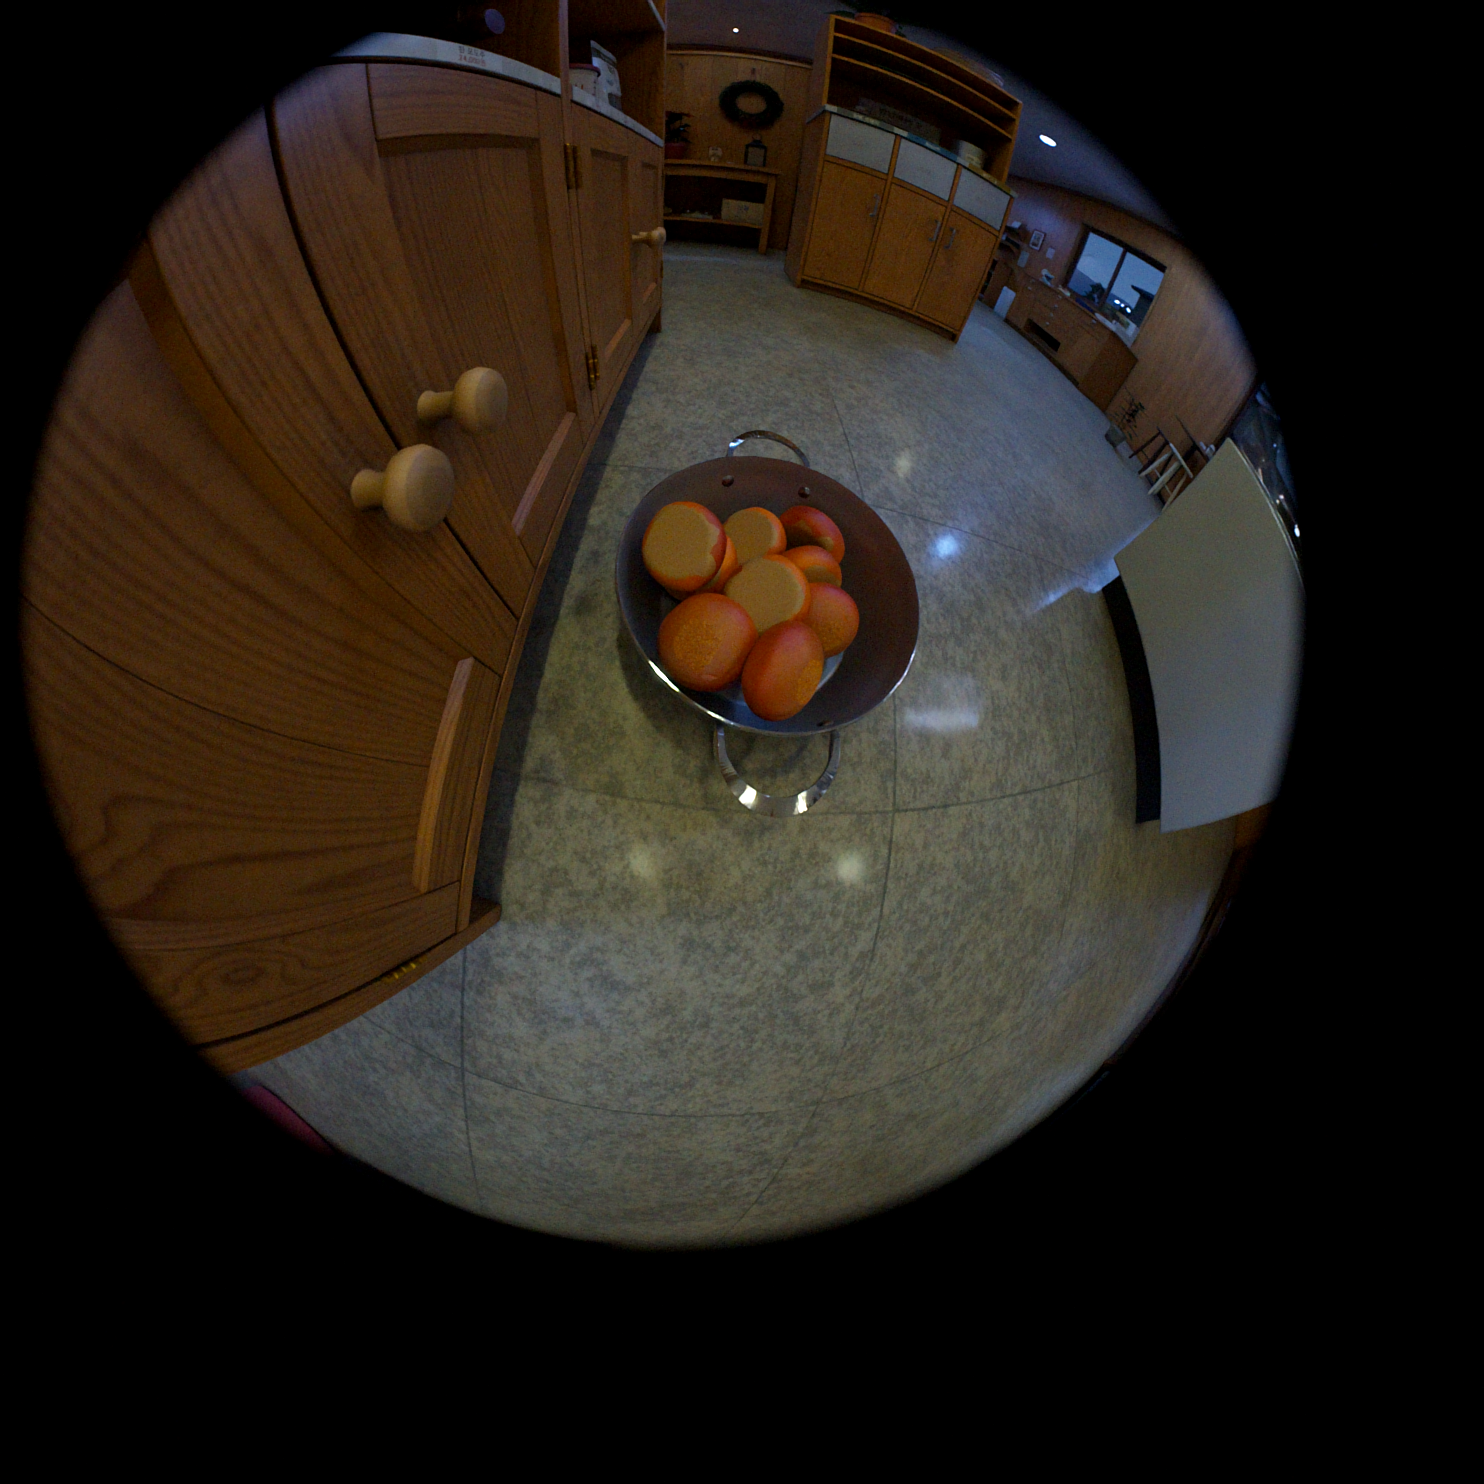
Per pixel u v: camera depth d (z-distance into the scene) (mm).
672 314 860
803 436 590
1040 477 633
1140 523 665
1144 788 228
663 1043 205
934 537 497
